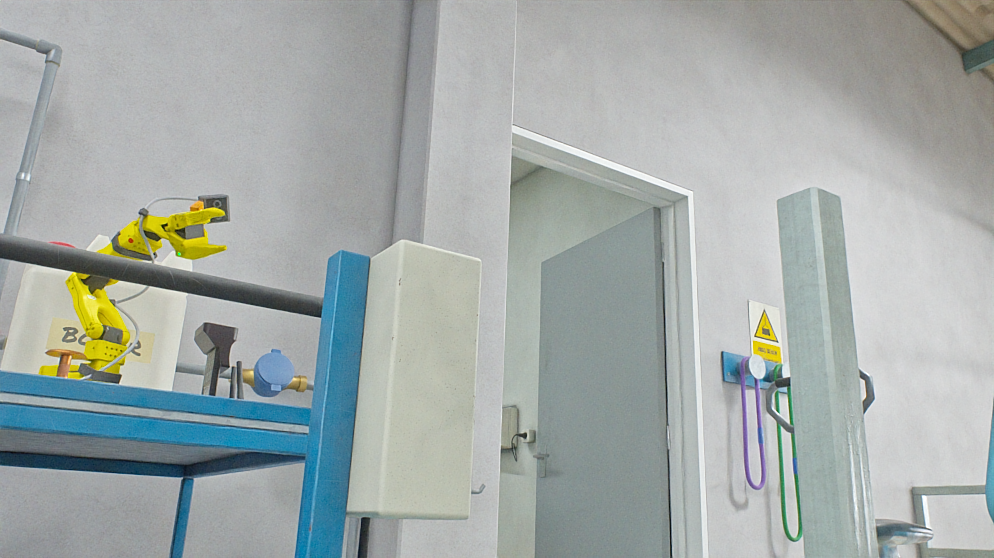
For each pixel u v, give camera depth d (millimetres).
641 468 3069
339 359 887
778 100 3762
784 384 2715
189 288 962
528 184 4716
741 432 3048
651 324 3180
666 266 3237
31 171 1797
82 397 938
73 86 1970
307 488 853
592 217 4114
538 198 4591
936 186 4465
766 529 2995
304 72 2350
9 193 1833
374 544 2057
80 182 1925
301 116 2309
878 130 4243
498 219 2372
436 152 2303
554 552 3471
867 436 3508
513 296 4601
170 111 2093
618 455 3208
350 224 2313
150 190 2015
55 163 1904
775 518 3039
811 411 603
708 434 2943
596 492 3289
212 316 2025
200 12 2210
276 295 1016
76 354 1030
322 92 2368
